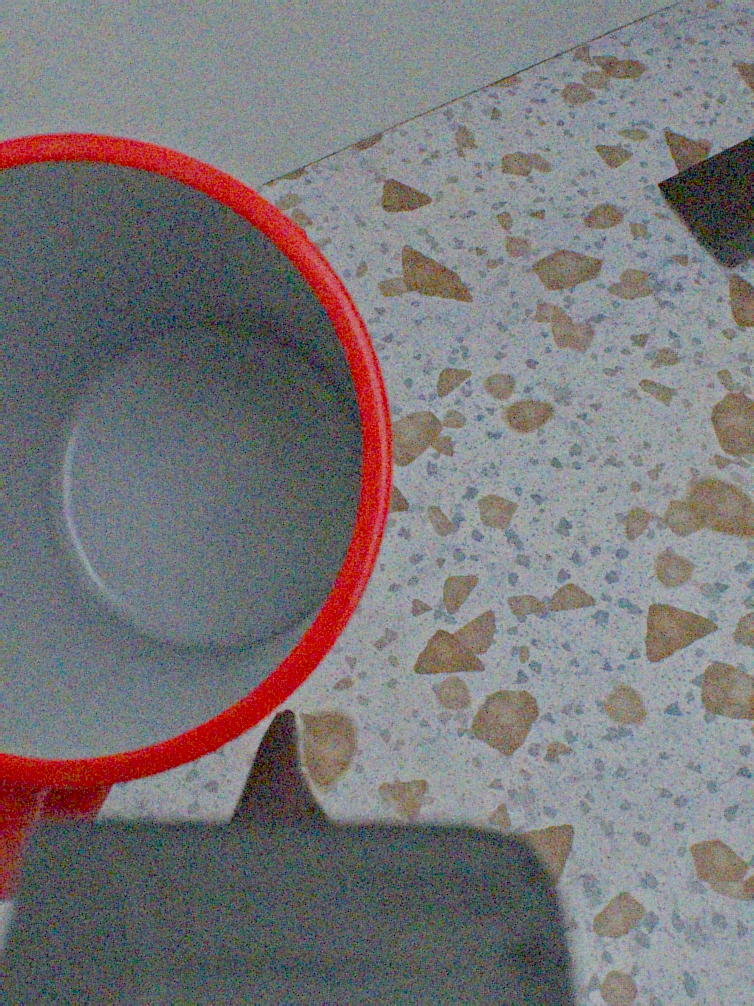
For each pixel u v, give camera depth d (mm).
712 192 420
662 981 278
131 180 105
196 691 133
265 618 189
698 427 371
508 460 367
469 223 428
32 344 154
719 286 405
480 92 471
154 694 136
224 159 418
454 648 331
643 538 348
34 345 155
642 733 314
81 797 152
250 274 132
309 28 383
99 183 108
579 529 351
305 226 431
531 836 299
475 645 331
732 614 333
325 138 441
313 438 190
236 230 109
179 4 342
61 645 151
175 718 113
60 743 105
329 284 100
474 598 339
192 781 312
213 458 190
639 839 298
